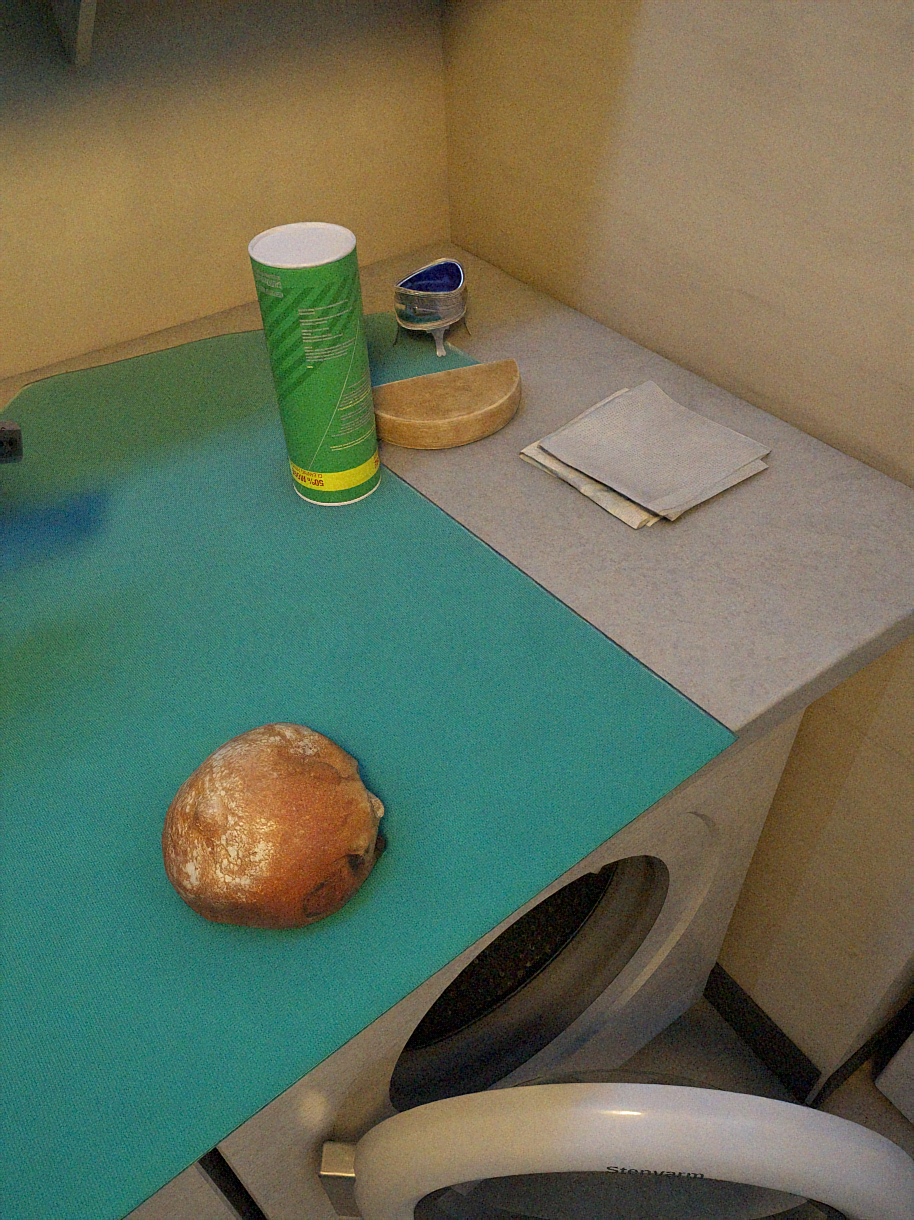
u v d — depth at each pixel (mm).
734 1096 588
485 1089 942
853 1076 1202
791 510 630
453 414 690
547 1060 1011
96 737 508
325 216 910
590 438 688
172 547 628
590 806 459
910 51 533
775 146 630
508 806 462
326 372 581
